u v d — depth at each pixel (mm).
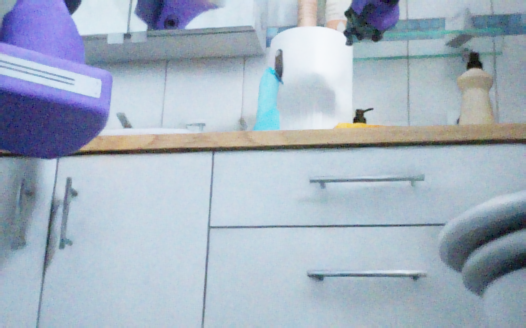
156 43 2130
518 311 556
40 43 1390
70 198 1644
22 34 1396
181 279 1550
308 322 1482
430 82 2065
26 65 1323
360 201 1535
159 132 1666
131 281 1566
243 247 1548
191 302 1532
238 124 2122
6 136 1487
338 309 1479
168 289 1548
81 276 1587
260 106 1690
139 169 1637
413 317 1452
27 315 1582
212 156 1620
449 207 1502
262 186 1579
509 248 552
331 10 2065
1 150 1691
